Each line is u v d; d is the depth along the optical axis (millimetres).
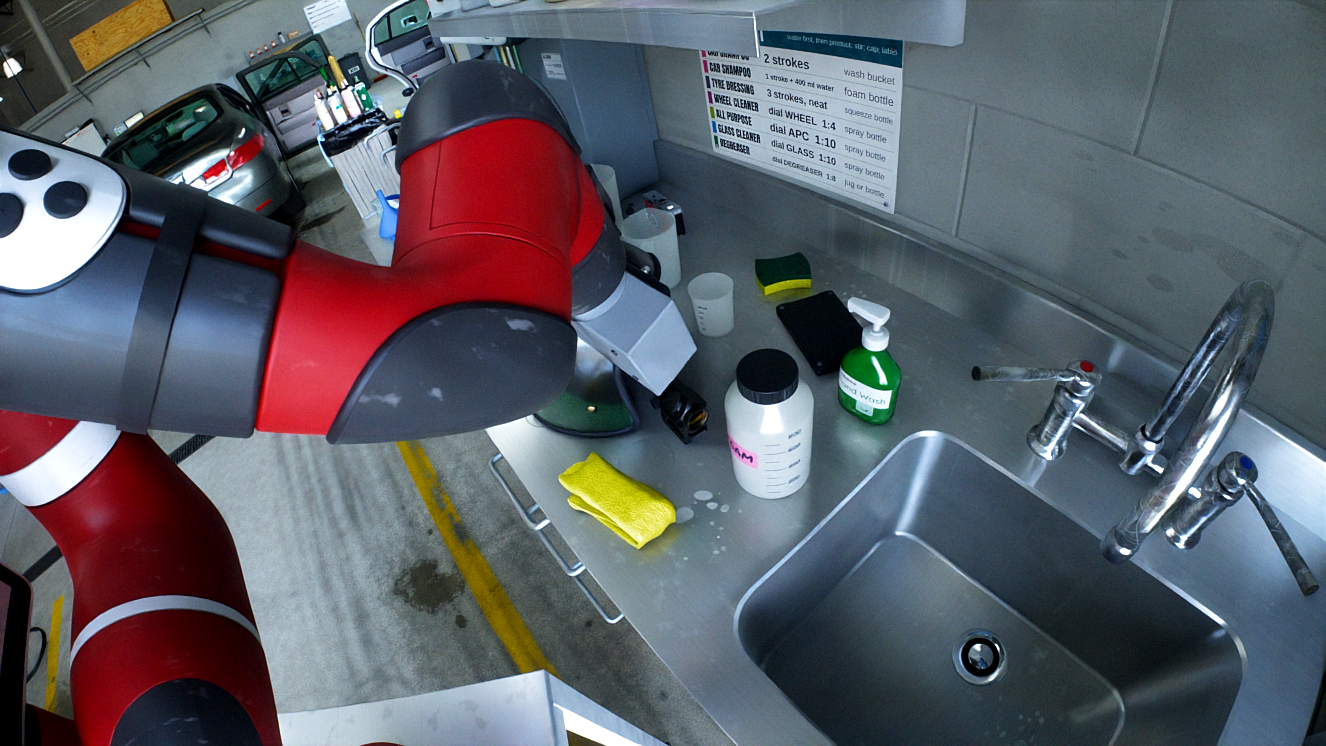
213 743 201
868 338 591
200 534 305
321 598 1566
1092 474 555
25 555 1848
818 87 751
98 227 97
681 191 1177
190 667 216
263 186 3256
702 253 990
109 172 105
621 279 380
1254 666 353
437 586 1561
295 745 481
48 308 89
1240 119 343
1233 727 324
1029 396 652
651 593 561
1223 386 238
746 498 626
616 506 598
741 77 860
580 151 304
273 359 138
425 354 168
